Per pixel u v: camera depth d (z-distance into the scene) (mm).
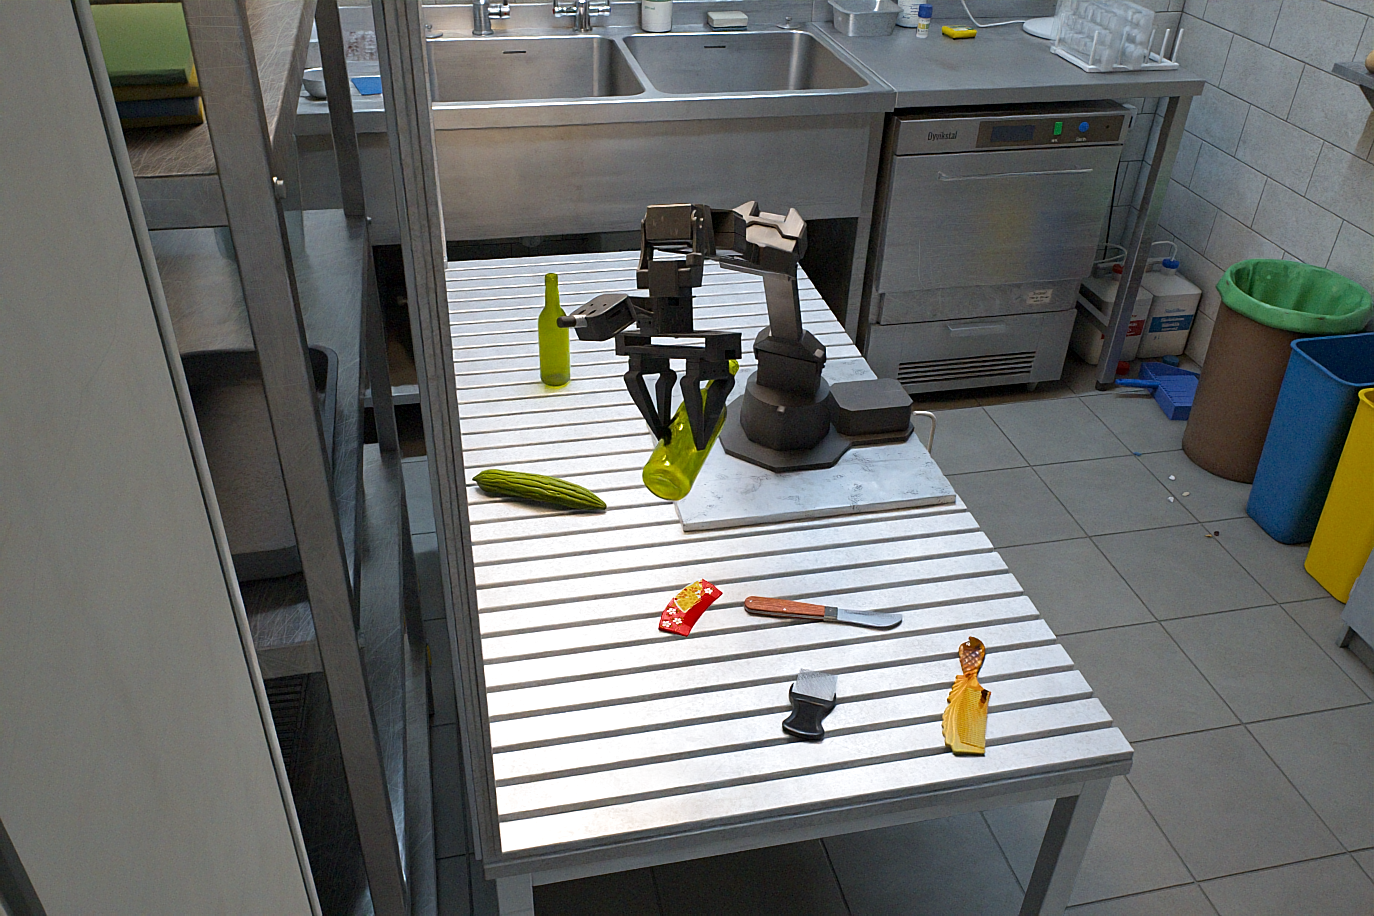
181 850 159
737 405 1755
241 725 206
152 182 668
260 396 1174
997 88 2631
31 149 128
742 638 1359
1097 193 2851
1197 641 2410
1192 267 3401
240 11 628
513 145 2456
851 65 2743
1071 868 1352
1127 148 3548
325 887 1157
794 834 1195
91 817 125
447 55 2841
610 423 1744
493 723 1236
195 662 177
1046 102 2779
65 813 118
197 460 195
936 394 3225
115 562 143
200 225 688
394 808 1240
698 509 1545
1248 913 1872
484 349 1923
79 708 125
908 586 1448
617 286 2141
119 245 159
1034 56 2864
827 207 2710
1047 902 1383
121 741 138
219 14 624
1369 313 2659
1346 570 2491
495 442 1690
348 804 1243
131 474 153
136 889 138
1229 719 2228
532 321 2013
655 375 1870
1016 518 2750
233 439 1107
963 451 2986
